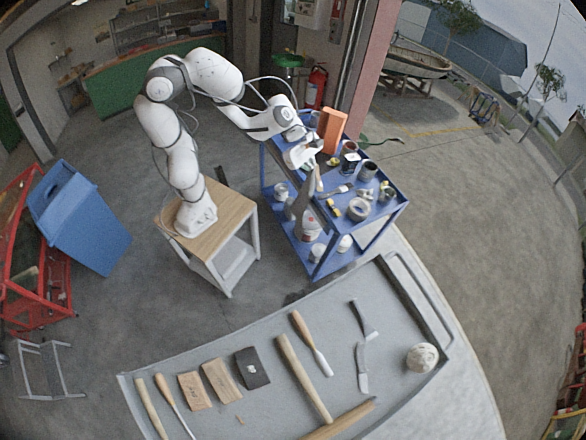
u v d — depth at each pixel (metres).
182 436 0.400
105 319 1.225
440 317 0.641
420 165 2.468
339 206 0.997
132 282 1.423
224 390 0.486
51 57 1.629
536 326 1.317
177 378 0.506
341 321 0.652
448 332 0.612
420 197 2.152
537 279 1.679
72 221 0.942
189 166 0.661
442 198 2.194
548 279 1.682
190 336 1.287
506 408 0.859
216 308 1.414
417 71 3.104
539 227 2.254
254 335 0.610
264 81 2.808
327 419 0.458
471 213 2.133
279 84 2.637
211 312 1.395
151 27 3.239
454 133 3.253
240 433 0.437
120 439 0.721
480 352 1.263
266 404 0.498
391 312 0.674
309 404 0.506
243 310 1.428
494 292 1.585
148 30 3.265
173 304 1.388
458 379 1.154
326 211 0.927
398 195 1.060
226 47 3.356
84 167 2.043
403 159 2.480
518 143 4.378
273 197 1.788
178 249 1.233
